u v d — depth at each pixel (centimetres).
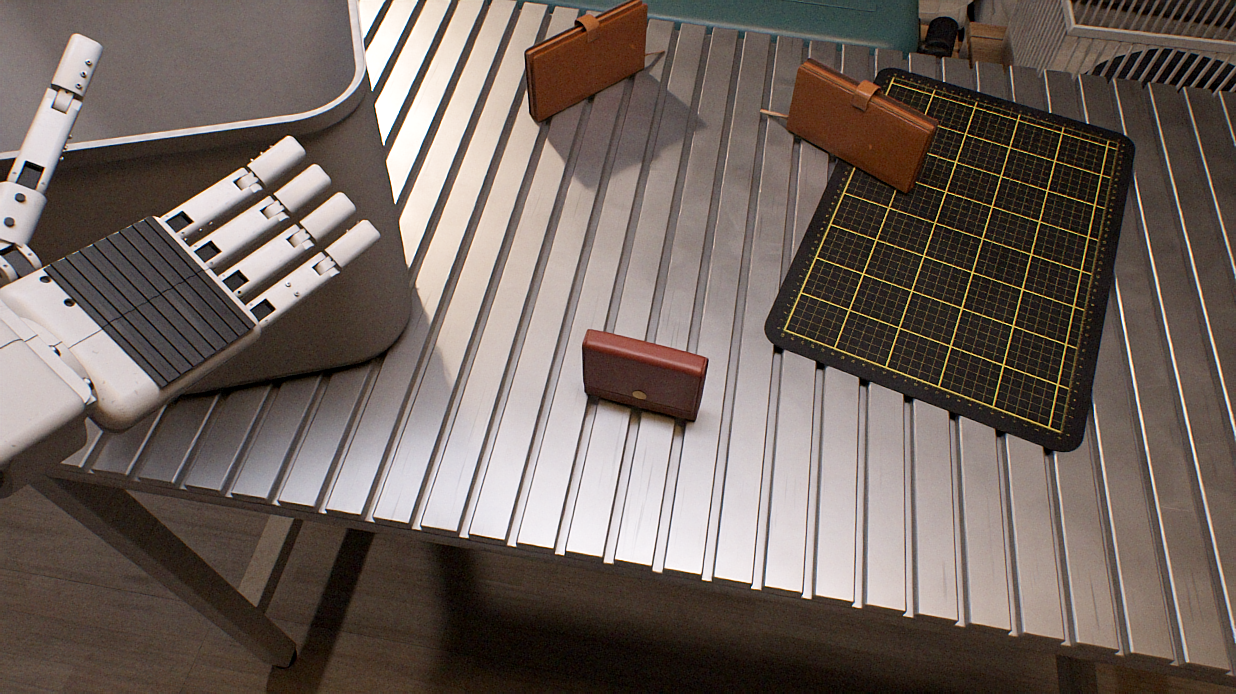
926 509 72.6
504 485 72.7
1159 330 85.2
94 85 69.3
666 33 106.9
